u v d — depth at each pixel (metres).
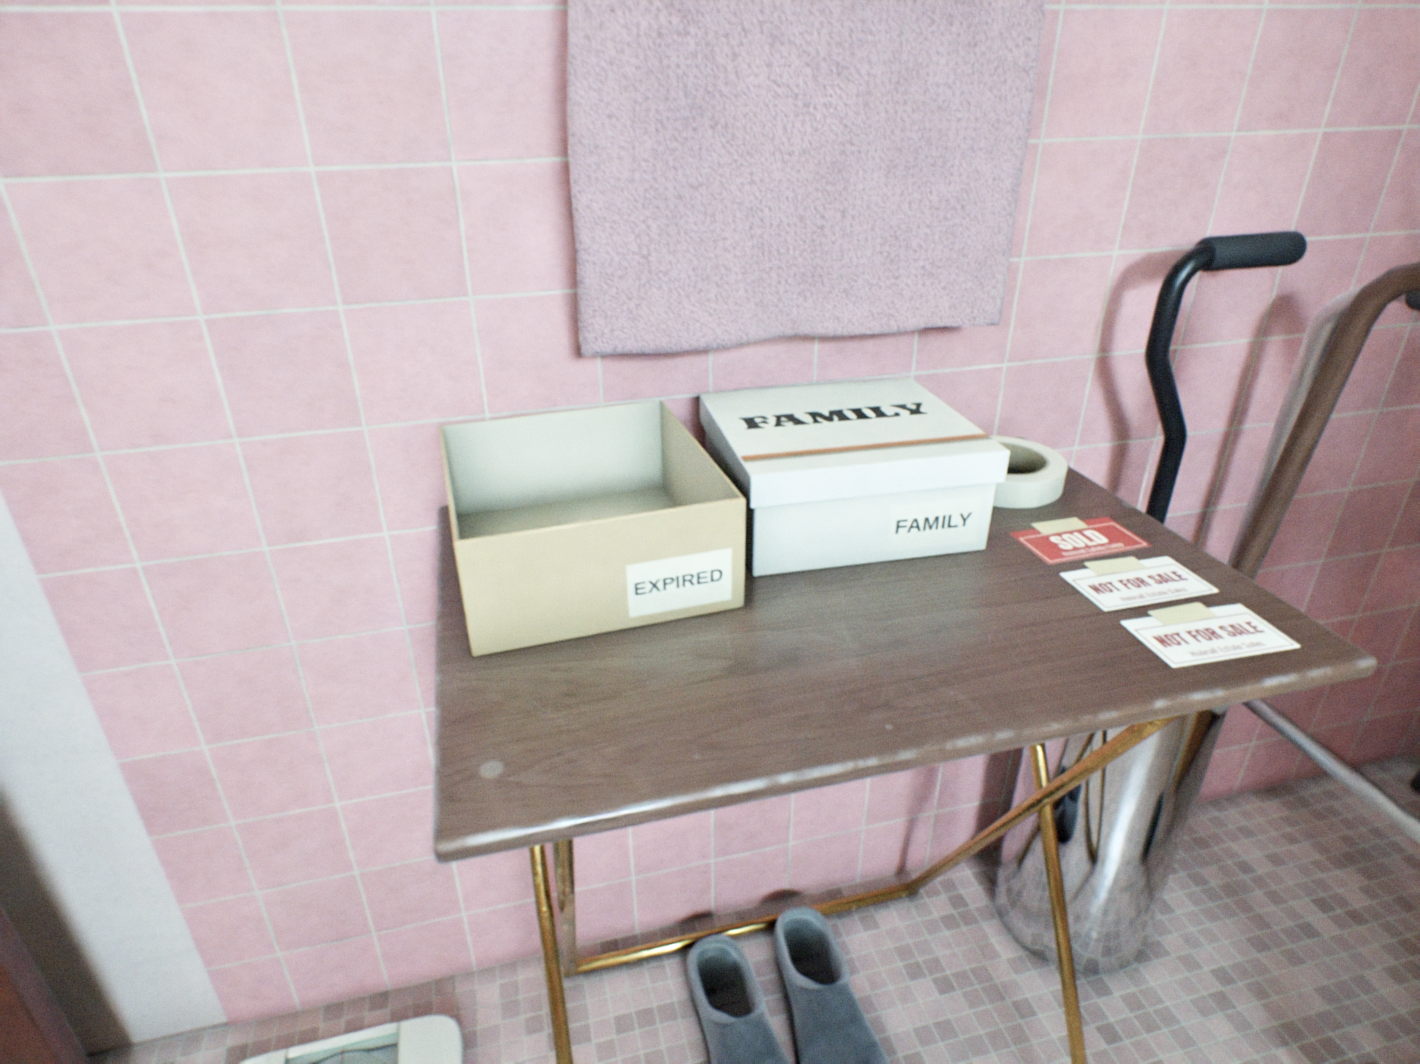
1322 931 1.163
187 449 0.750
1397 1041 1.032
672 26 0.619
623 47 0.619
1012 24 0.684
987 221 0.749
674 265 0.697
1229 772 1.350
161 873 0.952
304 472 0.784
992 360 0.908
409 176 0.697
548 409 0.813
